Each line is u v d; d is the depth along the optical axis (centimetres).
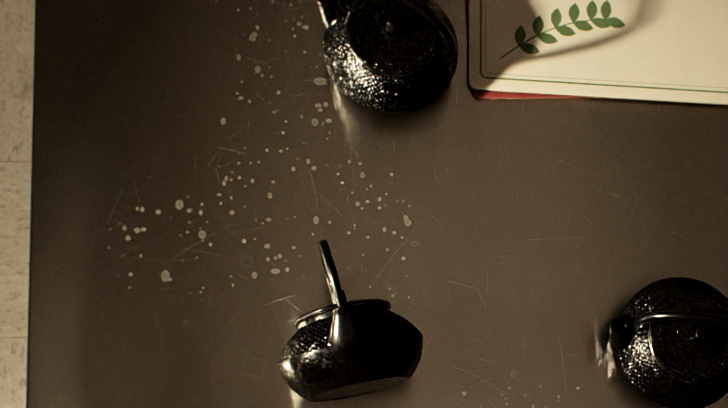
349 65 87.8
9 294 173.1
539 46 95.2
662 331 87.1
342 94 92.6
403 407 89.2
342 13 88.7
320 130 91.8
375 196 91.6
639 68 96.4
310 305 89.3
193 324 87.5
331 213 90.8
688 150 97.0
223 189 89.6
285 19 92.8
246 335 88.0
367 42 86.9
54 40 89.3
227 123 90.5
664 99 96.4
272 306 88.7
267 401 87.5
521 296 92.3
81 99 88.9
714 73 97.6
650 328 87.1
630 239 94.7
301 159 91.1
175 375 86.6
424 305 90.8
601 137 95.8
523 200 93.7
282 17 92.8
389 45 87.1
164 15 91.1
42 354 85.2
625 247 94.6
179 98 90.2
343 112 92.3
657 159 96.4
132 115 89.4
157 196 88.6
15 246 174.4
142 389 86.0
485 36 94.5
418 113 93.4
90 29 89.9
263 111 91.2
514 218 93.3
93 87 89.2
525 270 92.7
